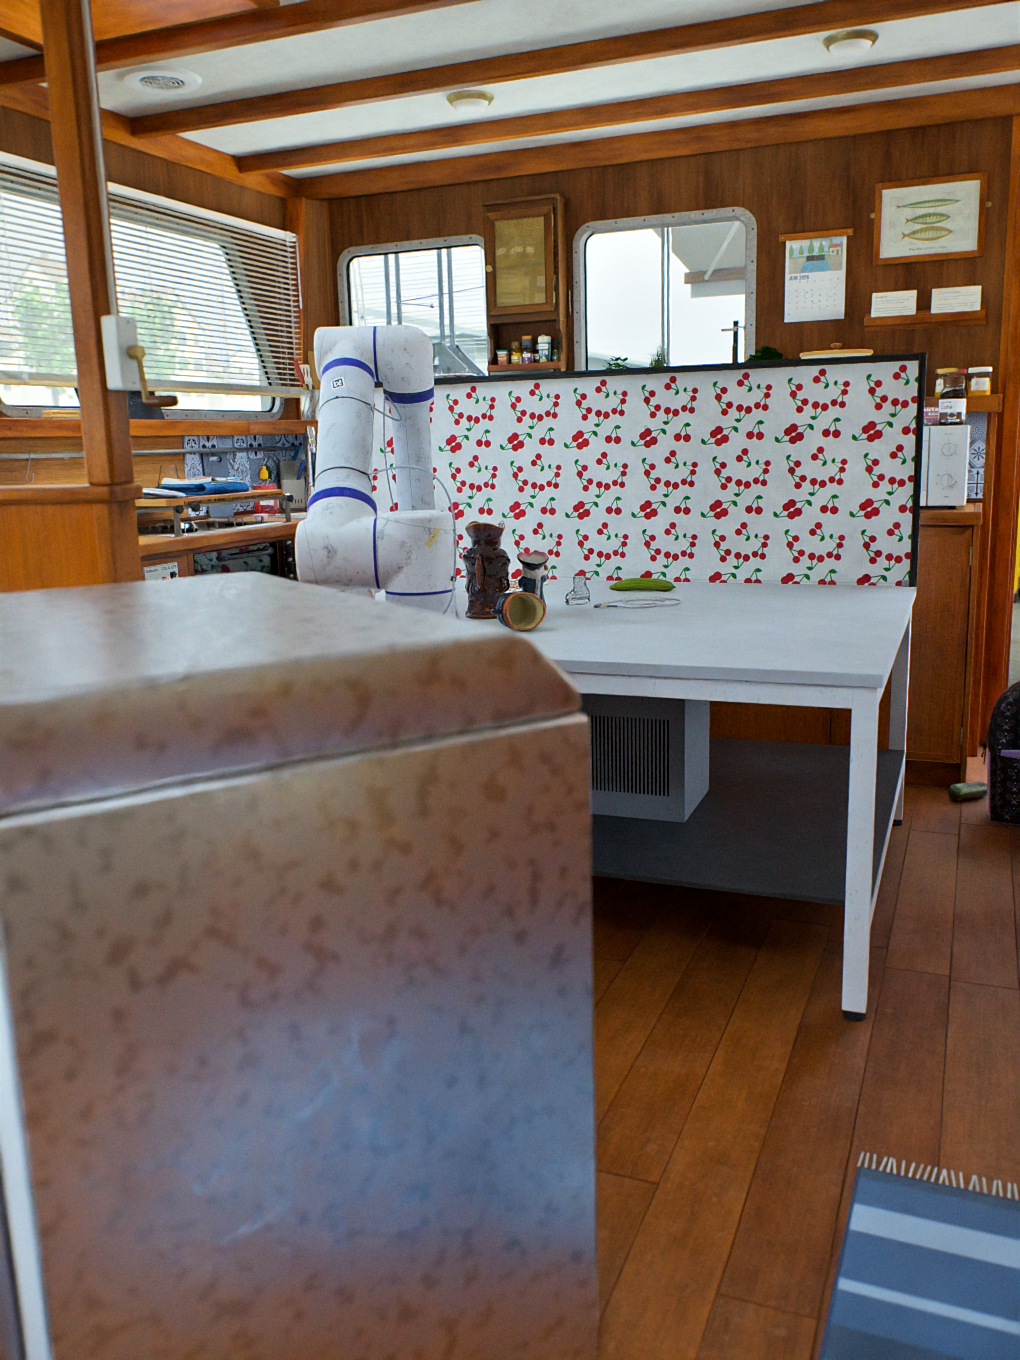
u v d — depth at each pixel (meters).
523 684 1.111
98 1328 0.966
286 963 1.006
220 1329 1.029
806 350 4.196
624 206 4.342
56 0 1.654
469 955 1.110
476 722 1.089
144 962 0.938
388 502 3.872
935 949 2.581
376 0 2.827
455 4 2.795
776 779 3.093
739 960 2.555
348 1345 1.106
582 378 3.538
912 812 3.514
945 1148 1.866
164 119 3.816
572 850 1.158
